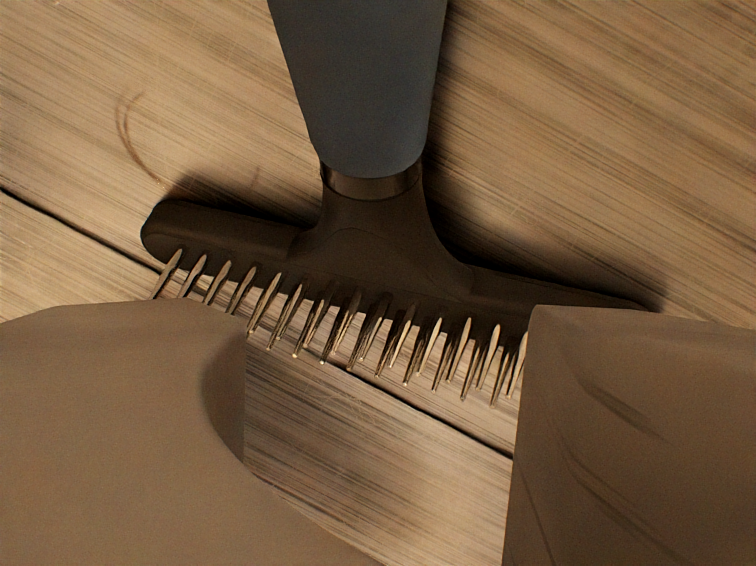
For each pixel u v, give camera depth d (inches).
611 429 3.14
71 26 8.65
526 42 7.16
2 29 8.99
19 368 2.29
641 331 3.21
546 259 8.75
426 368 10.63
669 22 6.66
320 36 6.32
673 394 2.86
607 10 6.75
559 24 6.96
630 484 3.07
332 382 11.00
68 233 10.86
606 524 3.20
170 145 9.37
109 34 8.56
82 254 10.77
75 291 10.49
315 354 11.17
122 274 10.81
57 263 10.60
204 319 3.14
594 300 8.64
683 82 6.96
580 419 3.31
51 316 3.35
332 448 10.54
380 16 6.12
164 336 2.75
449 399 10.91
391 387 11.14
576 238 8.44
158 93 8.90
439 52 7.50
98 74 8.99
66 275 10.56
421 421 11.14
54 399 2.02
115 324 3.07
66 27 8.68
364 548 10.02
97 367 2.30
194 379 2.18
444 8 6.52
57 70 9.14
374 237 8.25
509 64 7.36
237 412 2.96
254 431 10.32
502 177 8.21
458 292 8.75
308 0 6.09
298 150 8.82
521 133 7.80
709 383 2.72
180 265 9.97
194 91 8.72
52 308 3.62
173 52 8.46
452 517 10.59
